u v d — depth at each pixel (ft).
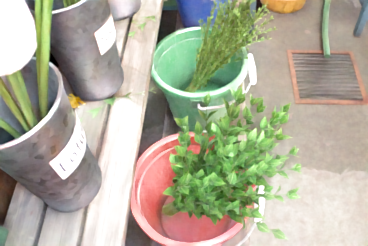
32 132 1.039
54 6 1.759
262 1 5.295
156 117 4.263
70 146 1.258
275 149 3.869
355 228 3.256
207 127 1.656
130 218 3.529
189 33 2.724
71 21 1.475
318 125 4.007
